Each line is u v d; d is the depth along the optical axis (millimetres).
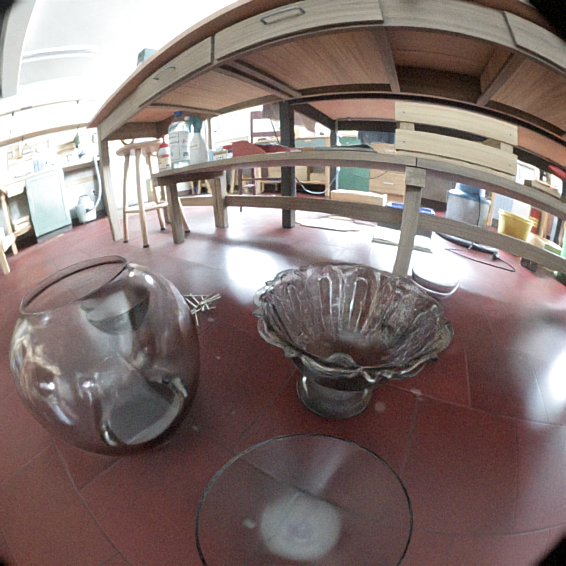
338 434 245
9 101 802
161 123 1171
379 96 644
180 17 1116
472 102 389
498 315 419
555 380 191
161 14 968
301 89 700
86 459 181
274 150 695
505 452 145
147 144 827
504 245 536
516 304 450
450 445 193
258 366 360
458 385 275
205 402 295
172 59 454
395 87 493
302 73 521
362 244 917
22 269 935
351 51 347
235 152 572
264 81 610
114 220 1148
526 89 153
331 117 1312
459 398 253
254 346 403
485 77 258
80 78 1538
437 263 733
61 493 122
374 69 423
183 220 1155
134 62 1803
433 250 869
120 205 2632
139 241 1118
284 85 608
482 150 258
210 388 319
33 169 1632
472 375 284
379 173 2245
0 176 1220
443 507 124
